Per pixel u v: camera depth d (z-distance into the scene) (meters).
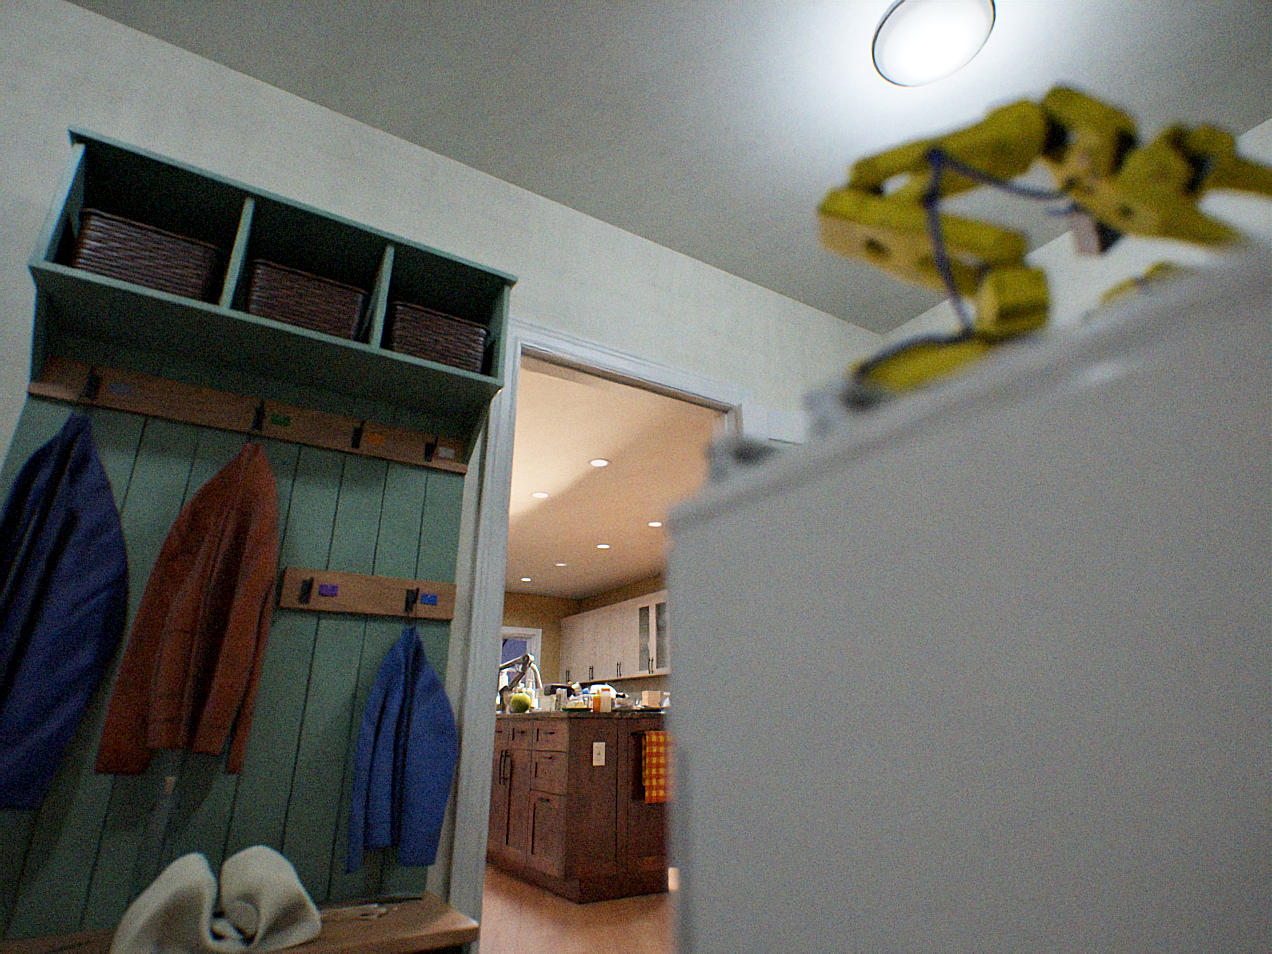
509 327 2.298
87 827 1.394
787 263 2.936
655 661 8.183
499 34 1.962
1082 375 0.230
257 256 1.895
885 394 0.354
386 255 1.828
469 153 2.371
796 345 3.098
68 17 1.863
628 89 2.132
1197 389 0.201
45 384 1.563
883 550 0.286
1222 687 0.184
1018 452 0.244
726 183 2.502
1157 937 0.186
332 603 1.741
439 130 2.279
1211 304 0.202
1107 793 0.202
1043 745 0.219
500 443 2.151
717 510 0.391
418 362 1.774
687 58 2.032
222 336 1.643
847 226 0.495
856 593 0.294
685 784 0.369
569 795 3.577
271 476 1.699
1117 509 0.213
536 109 2.201
